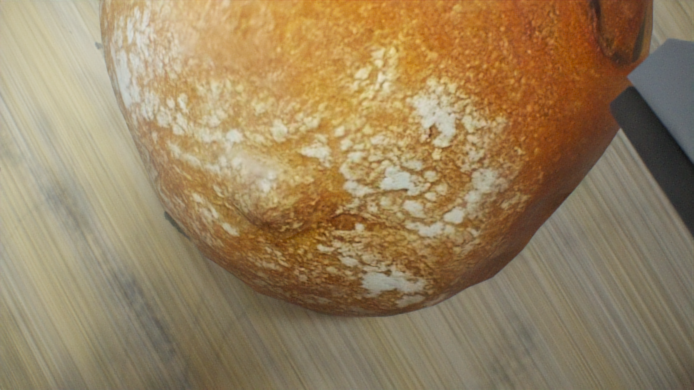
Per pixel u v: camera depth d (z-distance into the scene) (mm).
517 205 246
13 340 352
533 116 236
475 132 235
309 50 230
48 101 339
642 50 252
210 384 324
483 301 288
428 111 232
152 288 329
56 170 340
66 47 334
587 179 275
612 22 242
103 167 332
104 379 339
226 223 252
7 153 347
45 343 347
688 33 262
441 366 294
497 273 286
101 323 338
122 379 336
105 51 266
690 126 69
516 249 273
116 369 337
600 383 277
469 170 238
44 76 339
